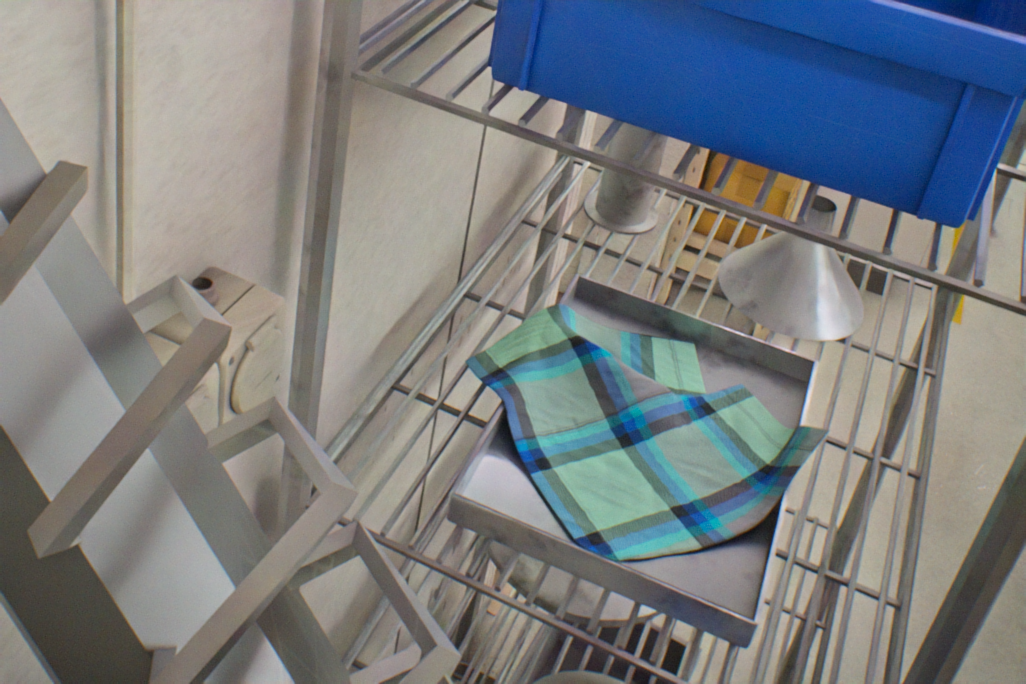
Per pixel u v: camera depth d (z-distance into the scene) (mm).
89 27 557
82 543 106
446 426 1456
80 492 98
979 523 2491
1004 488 667
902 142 654
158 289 122
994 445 2708
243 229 772
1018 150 1201
